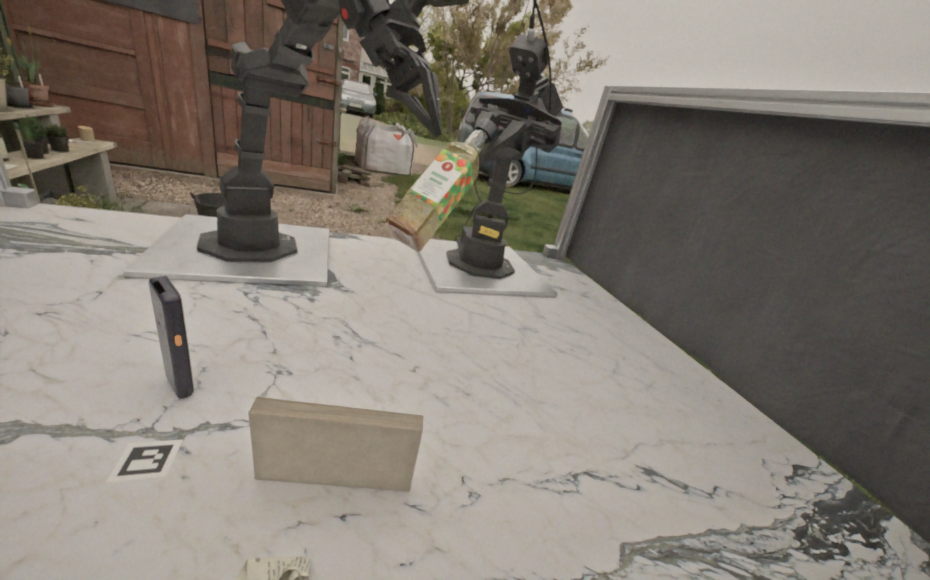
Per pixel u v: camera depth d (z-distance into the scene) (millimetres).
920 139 582
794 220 741
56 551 328
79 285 660
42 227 808
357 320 750
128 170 3965
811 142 715
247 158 789
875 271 620
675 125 1004
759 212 795
